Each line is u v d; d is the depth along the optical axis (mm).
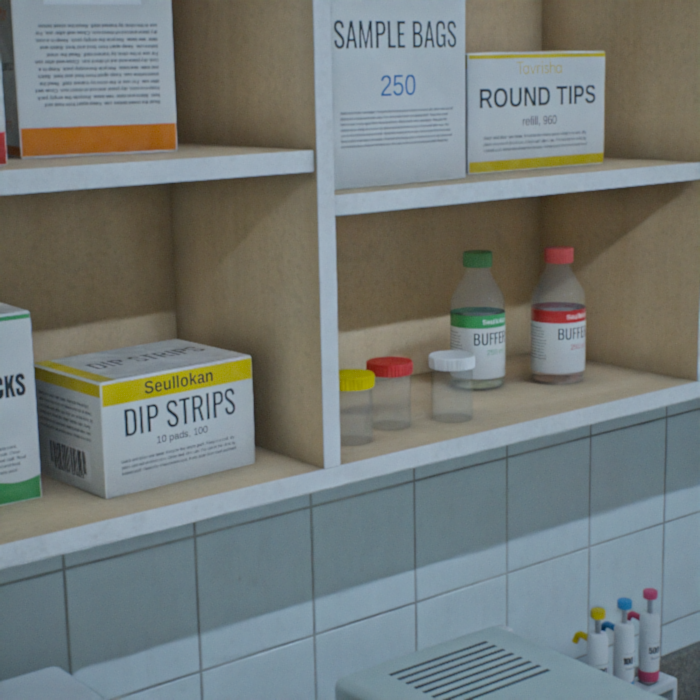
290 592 1592
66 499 1199
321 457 1274
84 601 1429
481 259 1545
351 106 1291
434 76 1350
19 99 1171
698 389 1588
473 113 1429
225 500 1210
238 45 1288
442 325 1667
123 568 1452
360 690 1496
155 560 1475
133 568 1459
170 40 1220
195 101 1357
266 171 1193
